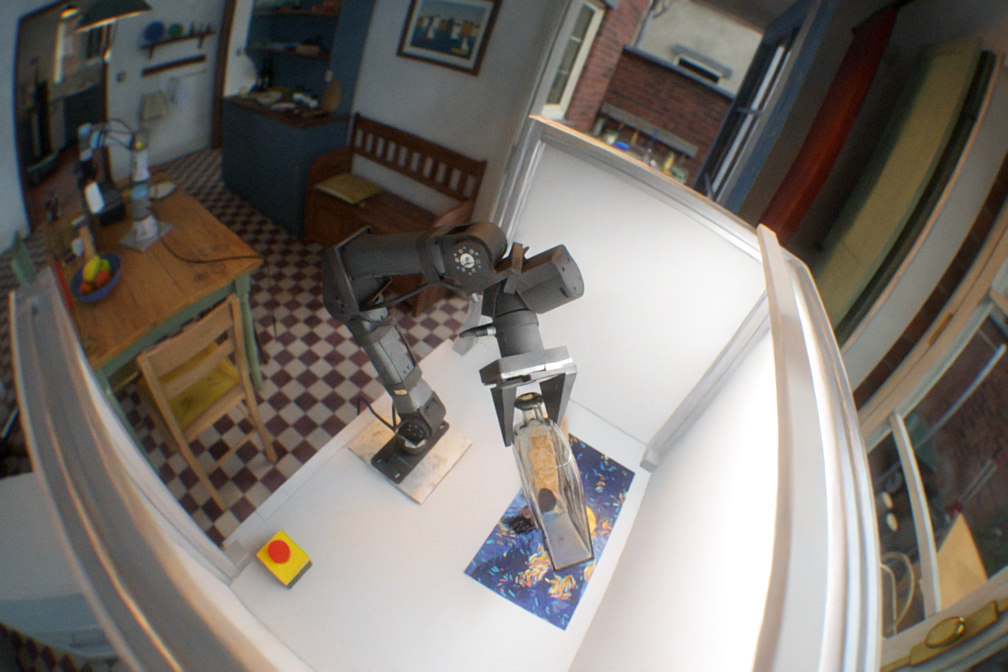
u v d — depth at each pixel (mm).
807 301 491
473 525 749
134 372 1023
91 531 74
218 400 1130
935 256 538
